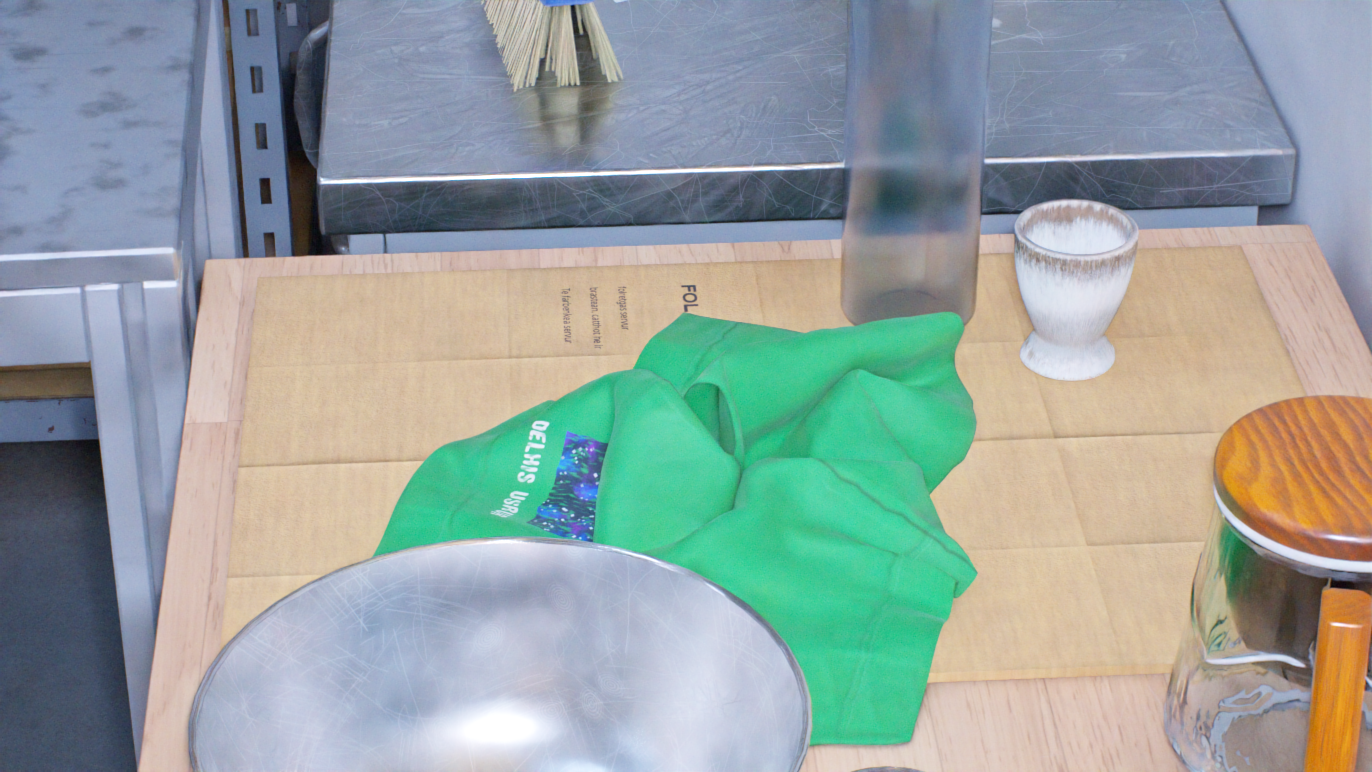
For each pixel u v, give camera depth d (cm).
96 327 134.0
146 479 138.9
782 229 148.1
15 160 139.2
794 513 116.4
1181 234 139.4
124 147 140.3
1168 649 112.6
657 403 118.0
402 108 150.0
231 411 127.1
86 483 283.8
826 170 145.3
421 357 129.8
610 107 150.1
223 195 173.5
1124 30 157.2
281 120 257.2
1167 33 156.9
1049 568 116.9
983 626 113.8
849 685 110.7
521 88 151.8
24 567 272.7
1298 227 139.9
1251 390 127.5
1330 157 141.4
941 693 111.2
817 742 108.6
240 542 118.5
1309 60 144.5
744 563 113.9
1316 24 143.0
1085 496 121.0
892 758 108.1
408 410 126.3
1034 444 124.1
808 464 117.0
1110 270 125.1
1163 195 147.1
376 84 152.2
